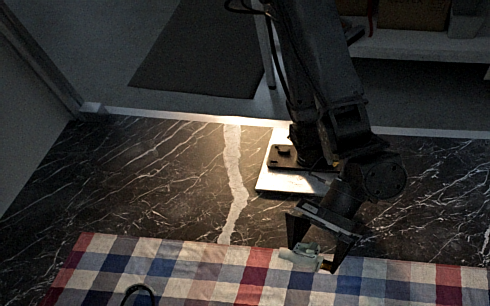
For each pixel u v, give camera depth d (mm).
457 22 1963
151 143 933
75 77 2442
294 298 718
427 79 2351
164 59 2508
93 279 752
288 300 716
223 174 879
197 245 784
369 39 2077
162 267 760
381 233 786
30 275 762
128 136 946
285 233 793
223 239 790
